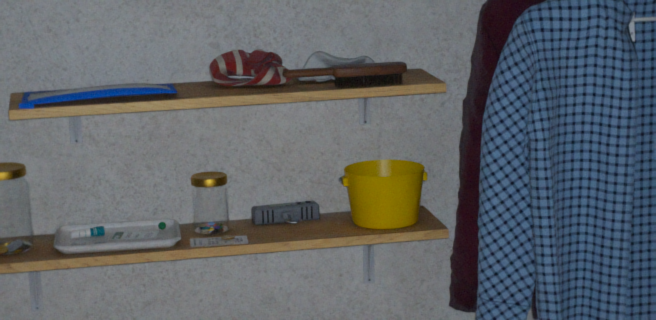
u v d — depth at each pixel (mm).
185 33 2960
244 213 3054
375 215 2931
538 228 2749
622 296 2826
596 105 2773
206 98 2790
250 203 3052
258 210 2995
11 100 2833
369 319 3148
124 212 3010
